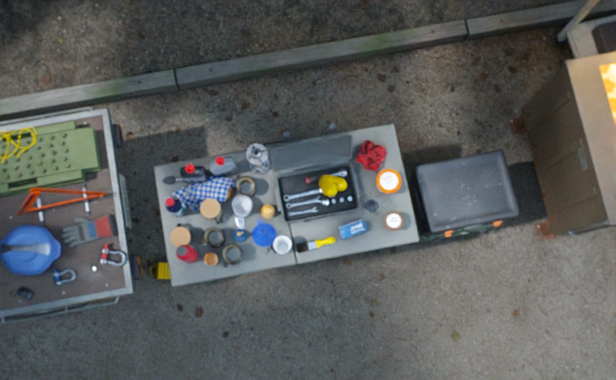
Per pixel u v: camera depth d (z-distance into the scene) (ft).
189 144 13.814
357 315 13.207
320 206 11.010
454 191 11.694
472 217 11.612
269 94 14.030
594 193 10.822
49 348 13.030
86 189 11.555
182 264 10.910
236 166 11.192
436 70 14.164
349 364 13.032
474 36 14.117
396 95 14.054
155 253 13.393
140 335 13.094
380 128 11.367
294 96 14.028
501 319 13.221
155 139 13.826
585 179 11.084
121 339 13.077
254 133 13.870
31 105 13.543
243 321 13.164
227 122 13.903
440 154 13.828
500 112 14.008
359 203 10.902
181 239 10.671
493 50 14.261
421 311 13.234
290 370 13.000
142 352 13.035
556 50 14.275
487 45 14.264
